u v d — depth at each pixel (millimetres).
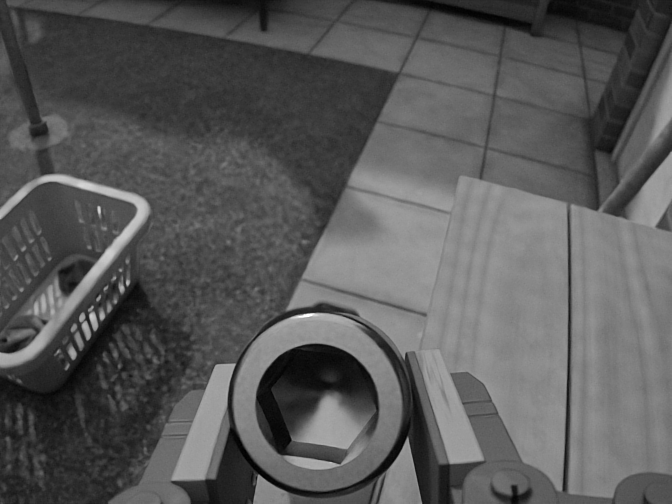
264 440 83
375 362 82
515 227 471
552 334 390
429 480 83
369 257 1607
